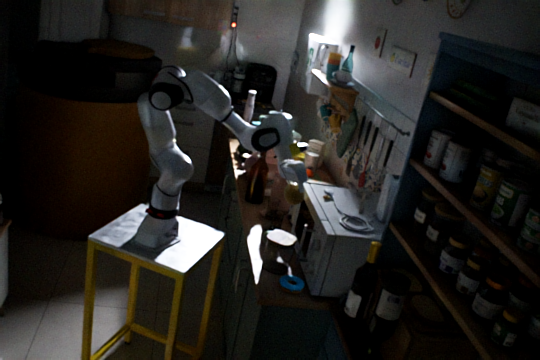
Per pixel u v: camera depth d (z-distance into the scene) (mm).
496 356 1114
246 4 4603
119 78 3197
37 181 3364
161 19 4254
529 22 1521
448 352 1471
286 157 1998
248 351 1973
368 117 2722
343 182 2972
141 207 2380
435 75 1536
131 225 2205
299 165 1971
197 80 1811
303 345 1950
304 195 2151
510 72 1167
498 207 1196
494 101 1290
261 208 2538
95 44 3534
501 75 1563
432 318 1476
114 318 2850
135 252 2013
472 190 1433
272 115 1961
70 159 3285
